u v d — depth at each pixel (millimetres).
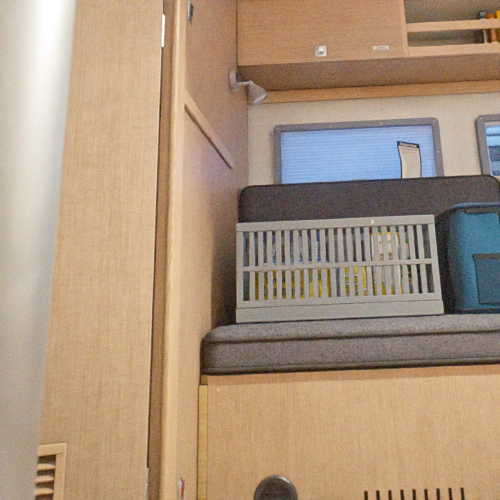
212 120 1580
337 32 2089
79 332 988
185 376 1169
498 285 1375
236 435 1239
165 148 1138
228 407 1255
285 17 2113
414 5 2181
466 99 2295
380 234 1503
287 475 1215
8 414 339
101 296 1014
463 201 1908
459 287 1405
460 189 1922
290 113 2304
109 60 1137
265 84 2248
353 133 2246
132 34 1166
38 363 367
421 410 1241
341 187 1944
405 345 1267
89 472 936
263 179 2232
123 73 1138
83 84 1109
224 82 1802
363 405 1247
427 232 1504
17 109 381
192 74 1366
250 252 1431
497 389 1247
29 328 361
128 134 1107
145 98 1137
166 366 1017
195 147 1360
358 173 2210
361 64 2100
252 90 1887
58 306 990
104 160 1081
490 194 1914
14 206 366
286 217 1910
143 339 1015
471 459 1211
